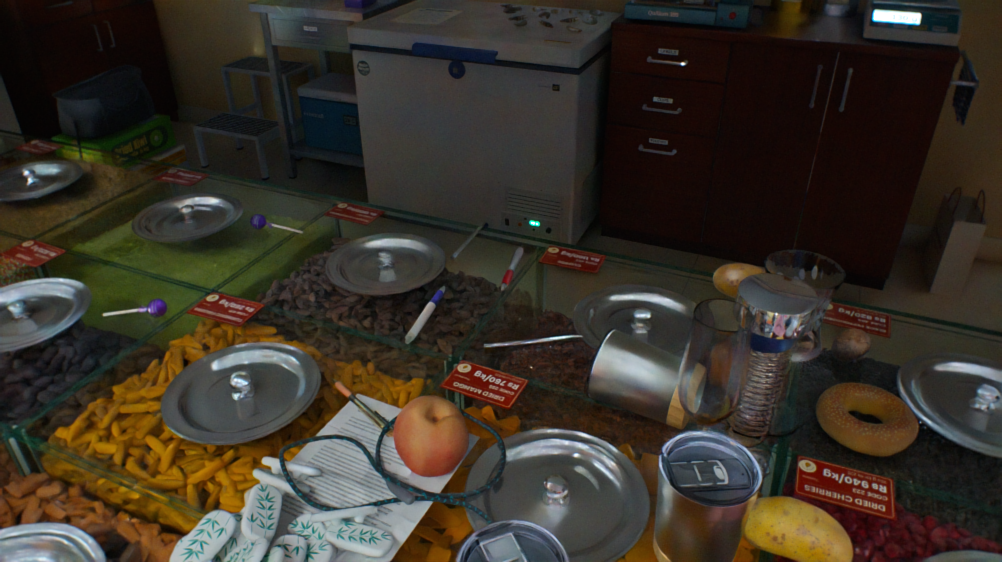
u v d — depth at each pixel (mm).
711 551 626
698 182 2746
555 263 1138
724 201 2739
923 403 865
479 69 2681
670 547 647
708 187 2740
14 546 699
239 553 626
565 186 2767
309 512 729
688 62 2549
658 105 2668
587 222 3057
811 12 2679
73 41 3659
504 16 2943
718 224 2794
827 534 644
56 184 1445
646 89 2658
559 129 2662
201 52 4100
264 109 4109
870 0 2430
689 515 608
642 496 739
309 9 3080
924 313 2580
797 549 649
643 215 2909
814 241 2669
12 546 699
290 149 3561
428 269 1143
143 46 4045
